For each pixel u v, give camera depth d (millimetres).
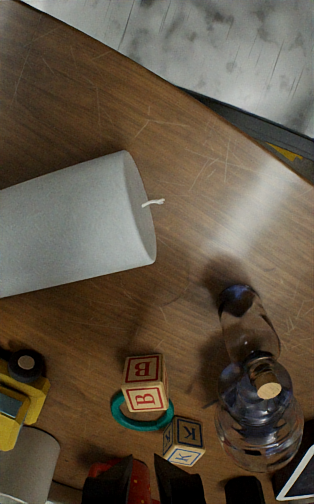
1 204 162
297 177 212
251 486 361
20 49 181
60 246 155
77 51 182
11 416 225
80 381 299
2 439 229
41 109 197
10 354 289
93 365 289
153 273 246
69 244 154
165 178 215
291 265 240
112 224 150
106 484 141
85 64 185
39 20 173
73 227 151
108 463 352
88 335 274
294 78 336
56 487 389
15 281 169
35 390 259
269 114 355
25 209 156
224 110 683
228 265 241
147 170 213
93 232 151
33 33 177
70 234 152
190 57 332
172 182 216
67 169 168
